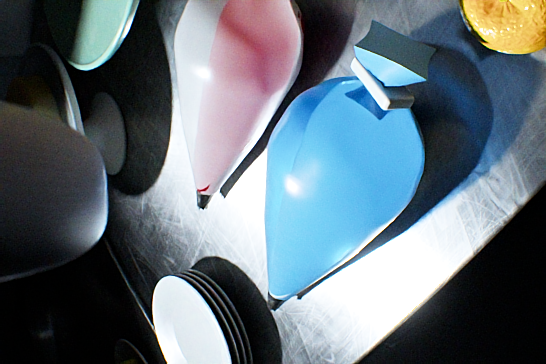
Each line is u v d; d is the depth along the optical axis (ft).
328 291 1.513
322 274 1.294
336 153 1.228
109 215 2.615
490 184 1.072
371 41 0.930
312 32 1.370
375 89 0.965
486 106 1.045
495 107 1.030
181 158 1.978
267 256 1.365
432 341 4.789
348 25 1.276
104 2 1.543
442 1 1.070
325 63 1.358
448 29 1.074
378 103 0.964
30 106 1.946
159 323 2.115
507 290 4.106
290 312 1.663
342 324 1.494
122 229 2.523
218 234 1.886
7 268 0.176
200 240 1.987
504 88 1.006
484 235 1.103
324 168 1.266
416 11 1.124
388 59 0.897
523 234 3.923
